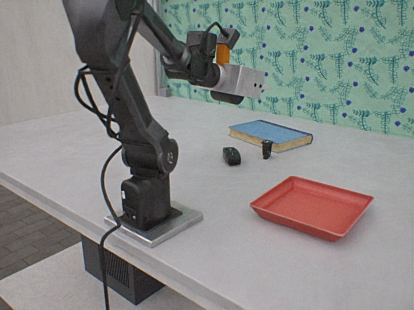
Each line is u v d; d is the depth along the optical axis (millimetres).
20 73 3221
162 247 655
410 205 792
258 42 1479
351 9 1230
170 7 1725
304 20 1339
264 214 722
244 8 1482
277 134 1159
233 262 615
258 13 1448
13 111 3473
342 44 1275
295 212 750
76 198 831
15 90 3349
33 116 3271
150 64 2257
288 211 754
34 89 3147
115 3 491
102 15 494
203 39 782
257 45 1485
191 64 739
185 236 687
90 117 1480
